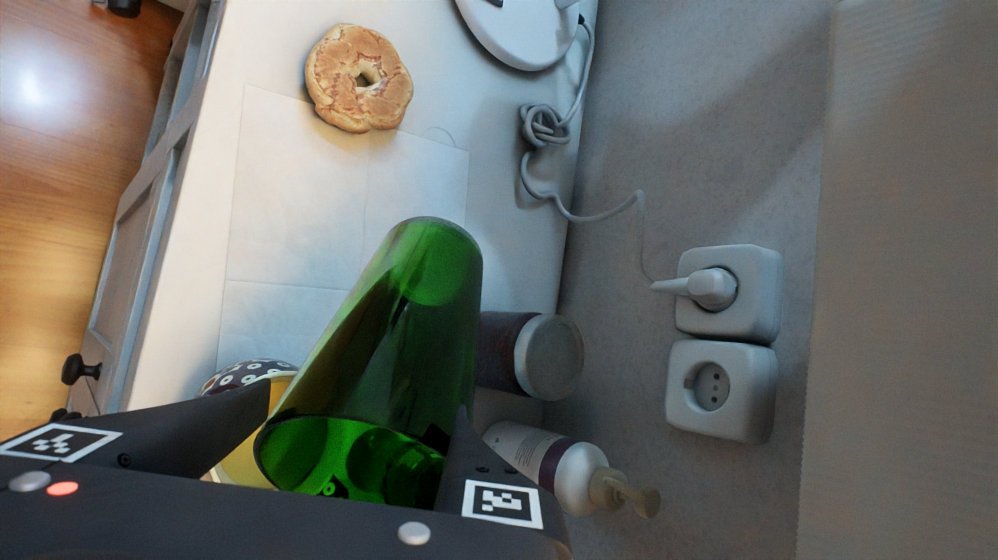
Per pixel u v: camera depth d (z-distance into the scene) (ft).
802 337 1.390
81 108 3.355
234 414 0.590
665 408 1.511
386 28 1.590
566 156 2.067
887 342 0.823
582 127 2.188
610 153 2.040
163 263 1.226
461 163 1.750
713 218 1.654
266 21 1.375
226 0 1.331
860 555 0.794
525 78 1.939
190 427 0.508
